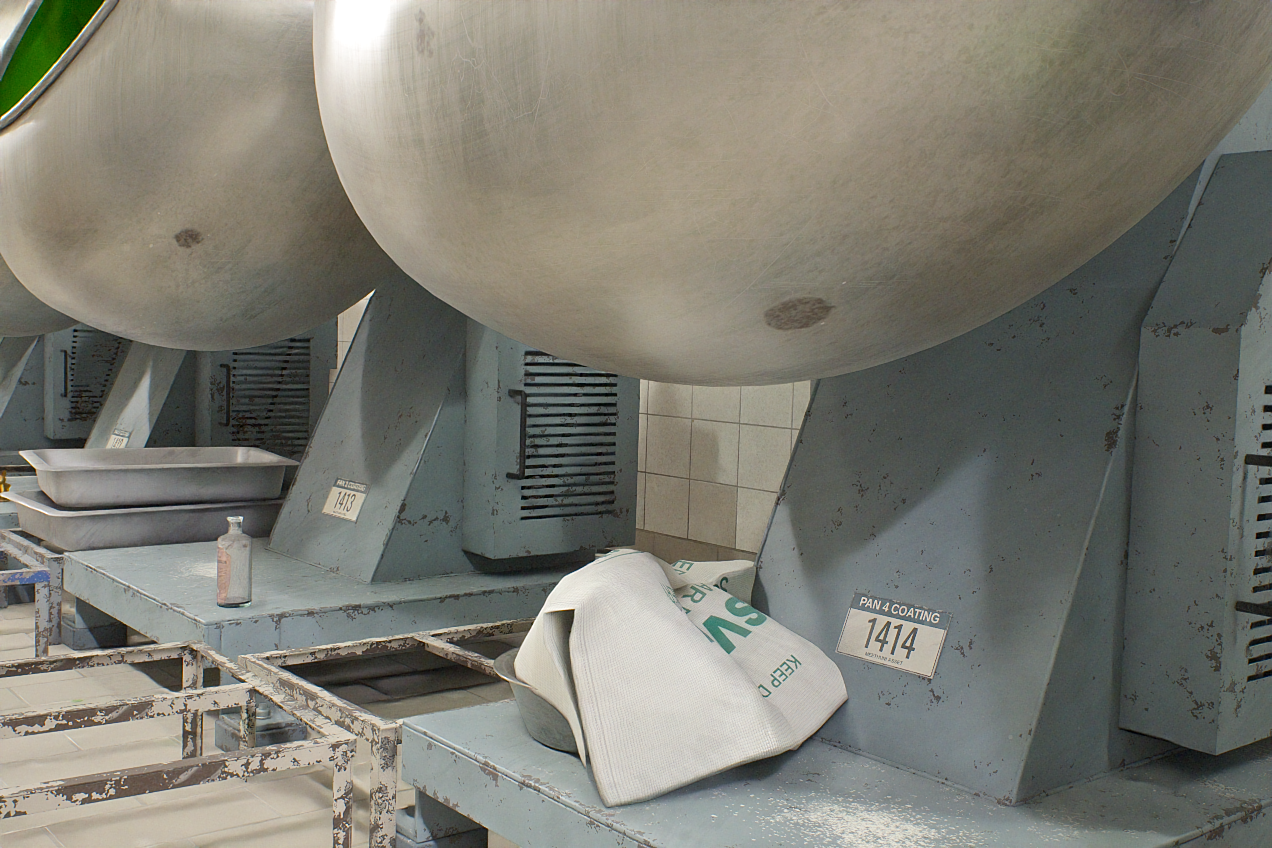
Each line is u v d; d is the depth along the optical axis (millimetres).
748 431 3607
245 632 2172
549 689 1463
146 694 2454
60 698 2410
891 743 1525
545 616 1274
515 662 1526
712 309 1117
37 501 3161
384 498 2578
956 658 1507
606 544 2697
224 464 3004
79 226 2101
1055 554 1469
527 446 2698
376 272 2323
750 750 1377
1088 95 976
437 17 1109
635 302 1126
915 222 1027
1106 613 1481
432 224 1199
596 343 1229
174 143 1994
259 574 2558
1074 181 1043
